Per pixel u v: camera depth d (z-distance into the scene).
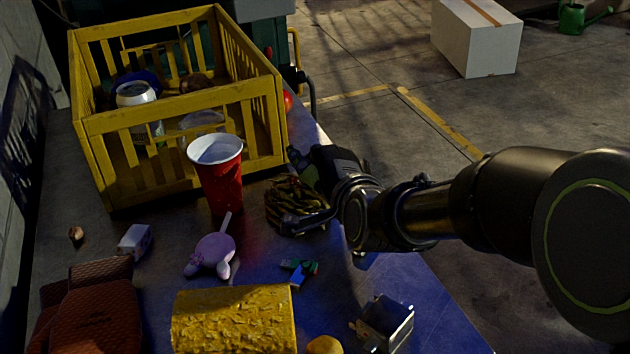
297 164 0.672
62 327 0.577
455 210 0.355
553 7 3.545
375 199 0.489
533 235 0.272
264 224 0.767
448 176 2.264
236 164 0.740
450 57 3.178
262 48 1.604
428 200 0.414
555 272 0.254
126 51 1.056
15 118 0.923
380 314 0.585
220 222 0.777
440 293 0.642
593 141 2.410
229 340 0.531
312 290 0.659
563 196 0.250
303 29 3.811
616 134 2.445
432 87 2.946
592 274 0.232
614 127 2.494
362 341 0.593
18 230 0.778
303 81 1.714
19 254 0.754
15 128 0.906
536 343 1.566
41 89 1.201
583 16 3.339
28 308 0.665
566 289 0.248
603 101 2.699
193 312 0.537
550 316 1.642
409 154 2.420
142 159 0.907
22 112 0.981
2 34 0.988
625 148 0.227
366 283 0.662
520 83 2.918
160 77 1.112
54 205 0.837
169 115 0.748
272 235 0.747
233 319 0.532
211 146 0.777
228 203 0.770
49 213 0.821
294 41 1.763
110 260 0.667
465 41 2.924
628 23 3.516
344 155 0.662
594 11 3.609
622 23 3.523
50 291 0.662
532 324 1.622
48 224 0.799
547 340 1.572
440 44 3.314
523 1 3.609
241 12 1.269
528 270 1.801
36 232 0.786
